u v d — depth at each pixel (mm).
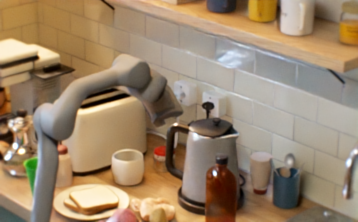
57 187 2782
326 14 2528
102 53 3240
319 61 2277
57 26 3387
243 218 2618
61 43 3395
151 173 2868
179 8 2610
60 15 3358
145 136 2953
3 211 2848
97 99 2880
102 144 2842
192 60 2930
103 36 3214
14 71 2970
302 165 2658
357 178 2579
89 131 2804
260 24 2482
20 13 3401
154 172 2874
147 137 3107
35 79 3035
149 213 2584
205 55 2883
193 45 2910
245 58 2767
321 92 2594
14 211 2722
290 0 2364
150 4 2658
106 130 2838
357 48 2310
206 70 2896
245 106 2815
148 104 2309
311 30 2404
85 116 2788
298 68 2632
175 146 3006
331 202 2668
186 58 2947
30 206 2675
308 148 2679
